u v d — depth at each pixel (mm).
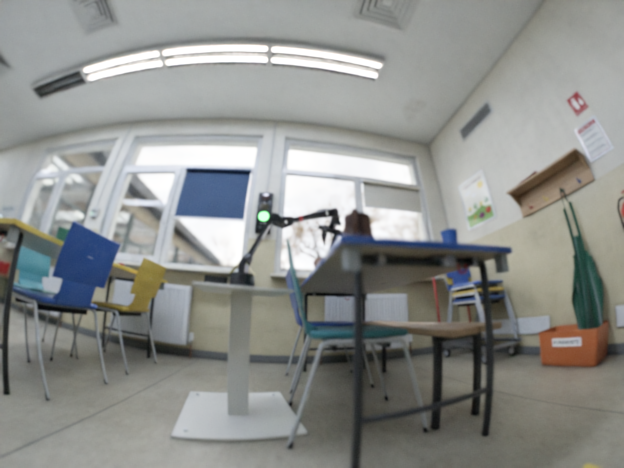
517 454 371
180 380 1232
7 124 1639
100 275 944
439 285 2587
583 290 1005
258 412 919
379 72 2133
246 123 2908
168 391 1009
